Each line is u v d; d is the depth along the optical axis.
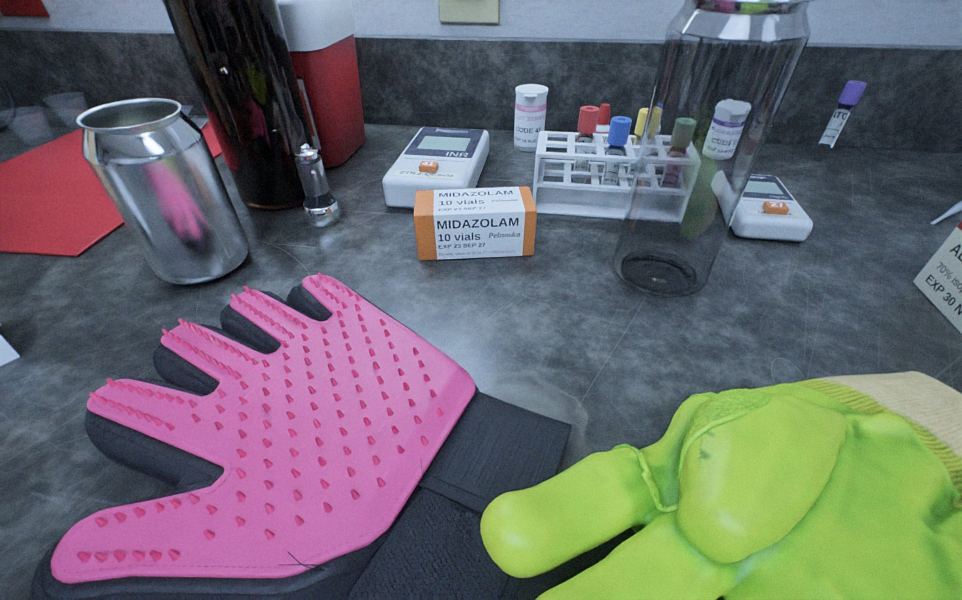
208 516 0.175
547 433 0.212
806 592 0.146
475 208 0.322
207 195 0.290
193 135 0.276
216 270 0.314
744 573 0.155
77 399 0.245
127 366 0.263
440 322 0.289
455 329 0.284
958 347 0.267
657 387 0.246
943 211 0.390
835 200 0.408
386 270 0.333
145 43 0.563
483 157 0.454
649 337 0.276
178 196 0.276
